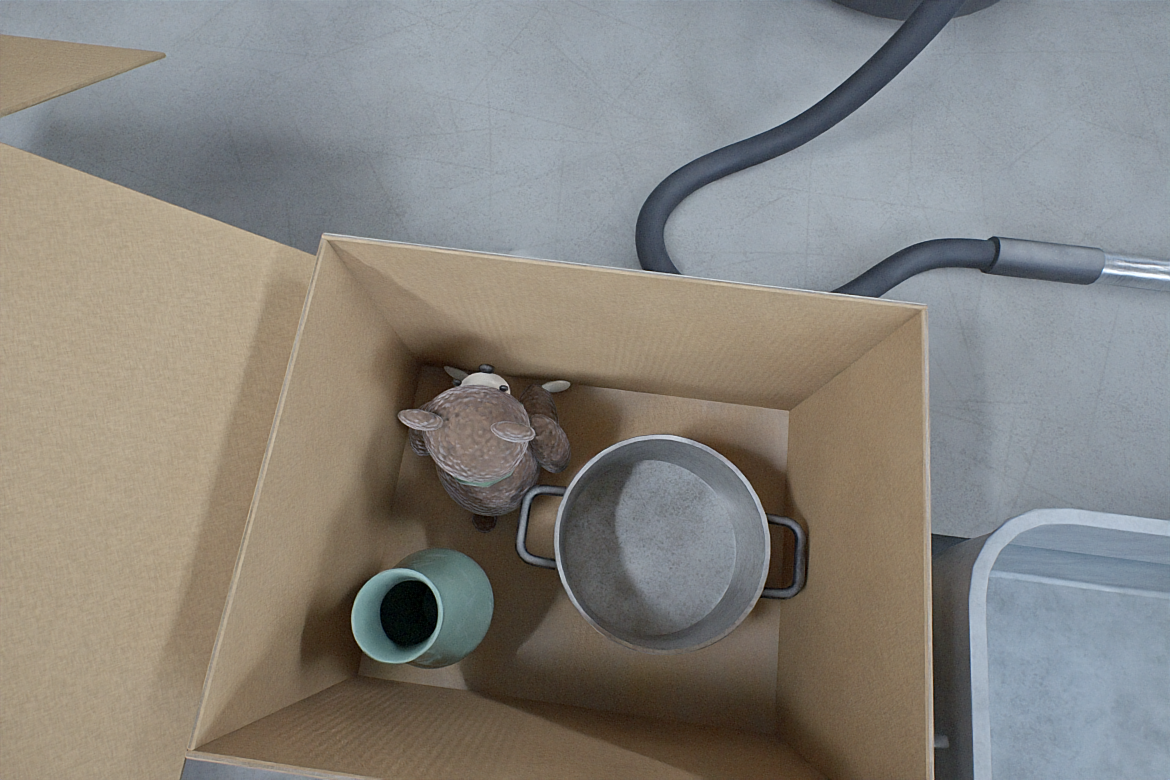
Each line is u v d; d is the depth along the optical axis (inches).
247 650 15.67
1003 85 31.57
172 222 17.48
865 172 30.27
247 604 15.39
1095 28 32.48
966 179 30.17
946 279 28.80
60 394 15.57
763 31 32.43
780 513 25.90
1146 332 28.13
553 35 32.37
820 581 21.12
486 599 21.44
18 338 15.28
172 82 31.61
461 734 18.02
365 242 17.10
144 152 30.55
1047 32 32.41
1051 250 27.42
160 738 15.70
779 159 30.45
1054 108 31.21
